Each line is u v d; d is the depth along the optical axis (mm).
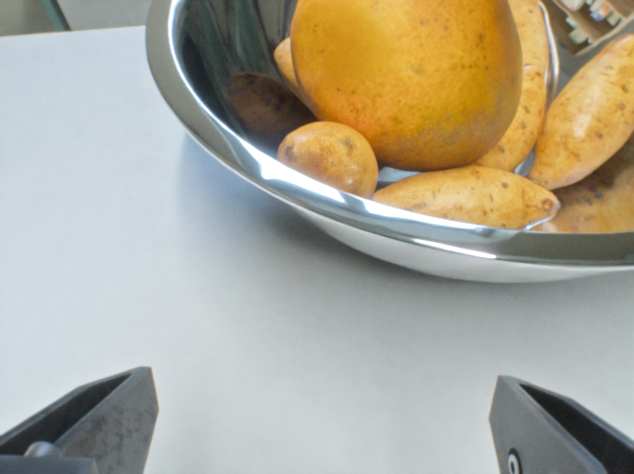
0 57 492
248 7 344
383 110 245
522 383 108
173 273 316
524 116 313
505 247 153
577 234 155
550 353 267
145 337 289
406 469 236
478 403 253
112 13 908
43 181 377
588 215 309
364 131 259
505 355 268
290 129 357
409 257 210
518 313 283
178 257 323
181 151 388
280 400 260
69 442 79
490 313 284
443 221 162
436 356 270
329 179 222
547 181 320
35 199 365
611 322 276
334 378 266
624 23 357
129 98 436
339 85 246
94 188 368
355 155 229
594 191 323
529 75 323
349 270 308
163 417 259
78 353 285
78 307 304
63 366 280
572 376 258
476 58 234
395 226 161
